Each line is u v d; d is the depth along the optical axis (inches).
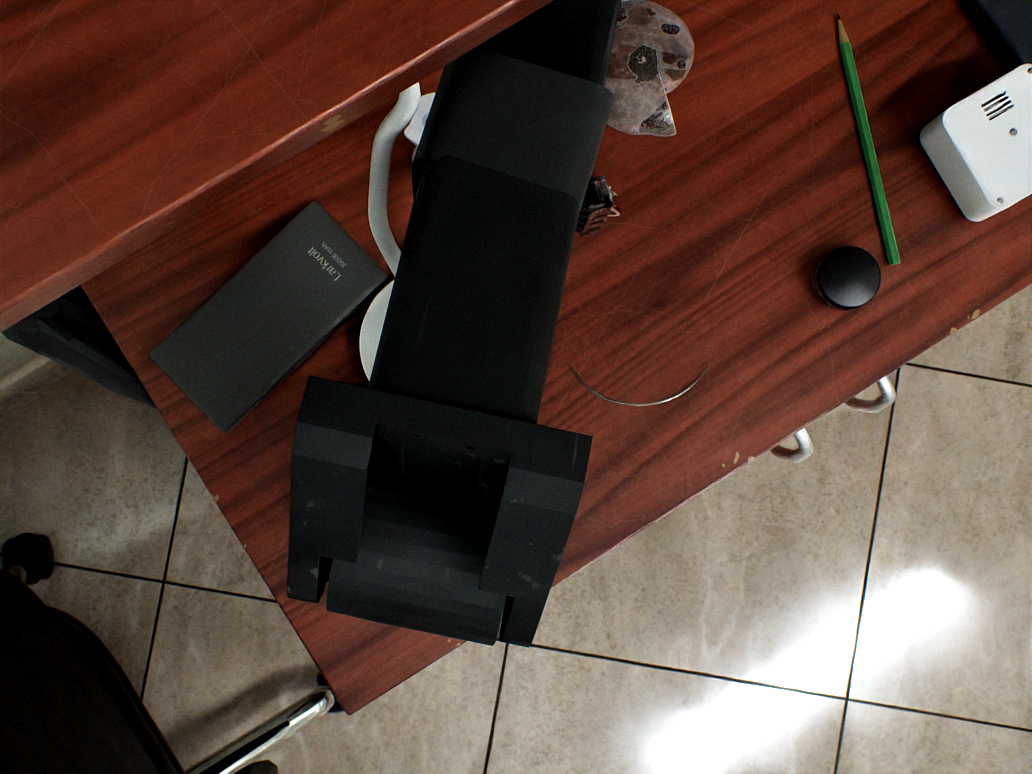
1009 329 63.67
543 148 16.71
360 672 32.60
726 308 33.46
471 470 16.51
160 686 61.17
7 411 61.58
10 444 61.50
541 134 16.74
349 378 32.99
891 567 62.82
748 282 33.52
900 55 34.00
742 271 33.53
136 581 61.39
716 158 33.67
